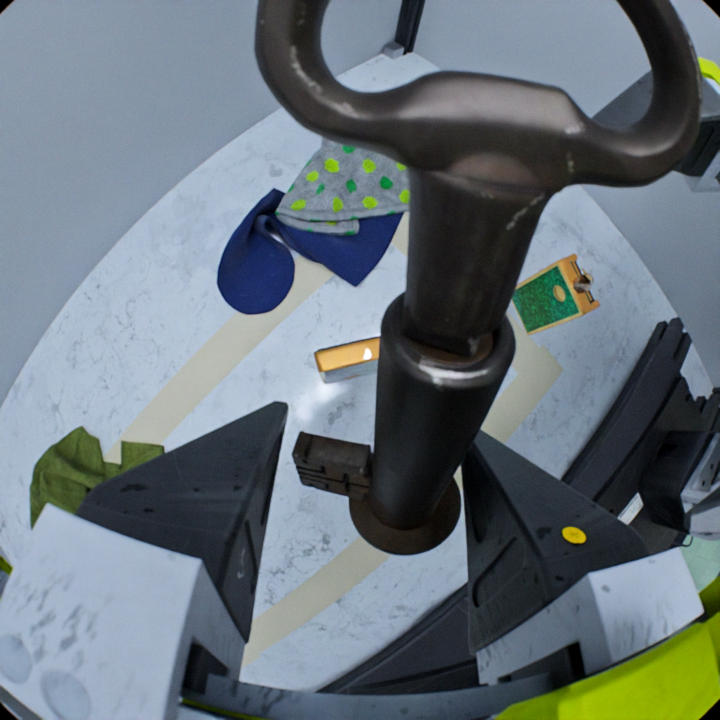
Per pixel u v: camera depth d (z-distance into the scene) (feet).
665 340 0.979
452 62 1.090
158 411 0.962
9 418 0.907
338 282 1.035
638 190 0.915
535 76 0.884
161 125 0.771
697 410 0.890
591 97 0.782
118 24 0.380
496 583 0.191
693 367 1.104
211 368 0.986
